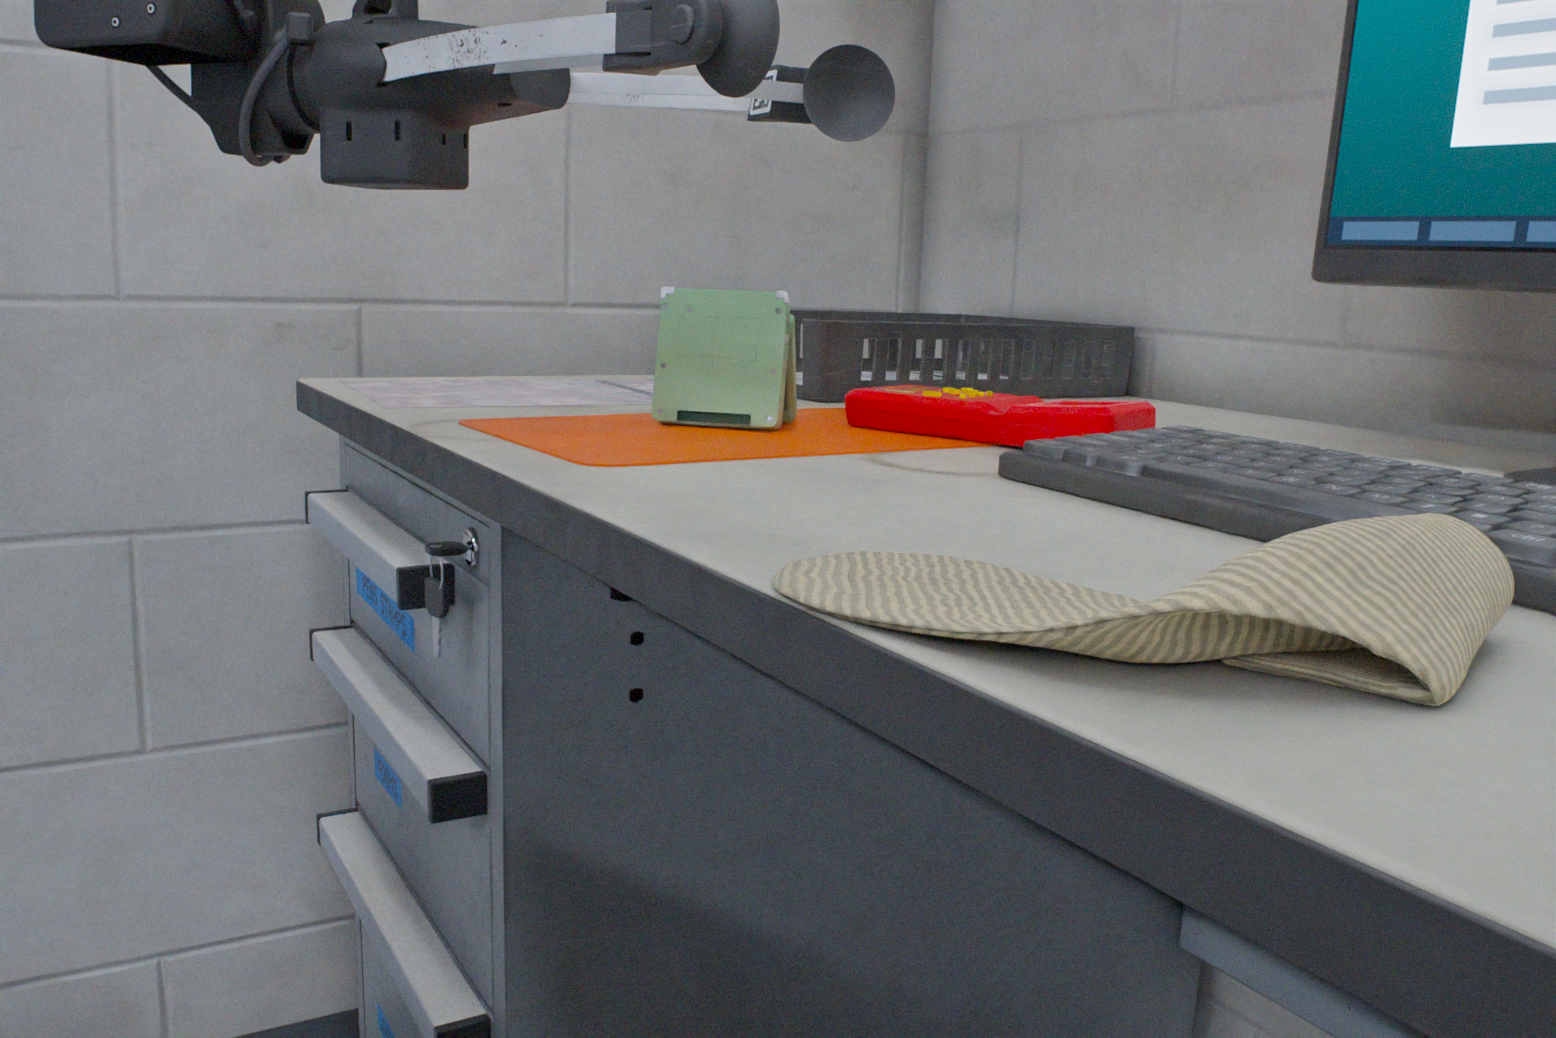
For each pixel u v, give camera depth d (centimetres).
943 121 141.3
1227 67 108.0
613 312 128.0
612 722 77.5
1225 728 28.8
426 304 118.2
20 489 103.4
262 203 109.3
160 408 107.9
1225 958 104.9
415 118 51.2
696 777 81.3
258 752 117.2
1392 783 25.8
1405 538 33.5
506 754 74.2
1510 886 21.2
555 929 77.9
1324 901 23.1
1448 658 30.7
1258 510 50.9
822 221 138.6
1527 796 25.2
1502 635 37.7
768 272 136.3
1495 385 89.7
